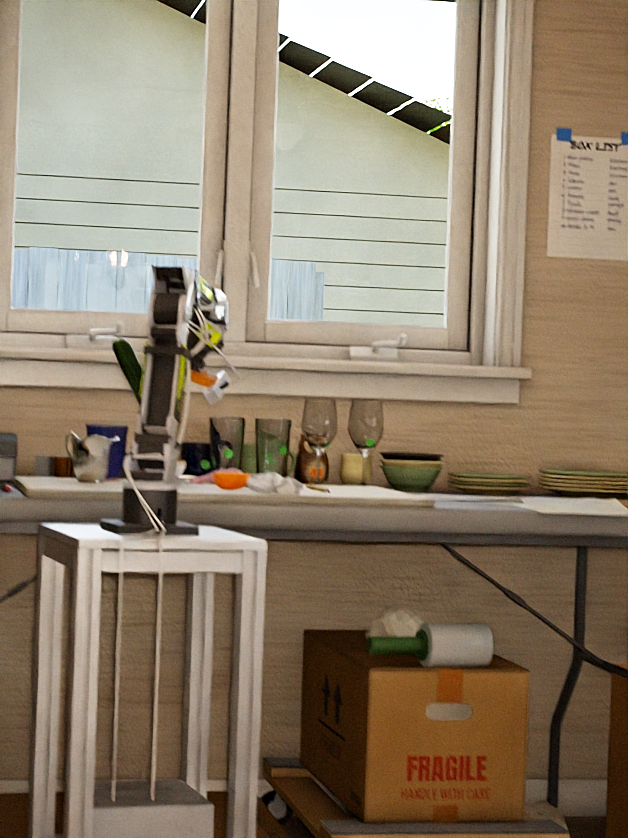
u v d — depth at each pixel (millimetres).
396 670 3753
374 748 3744
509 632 4547
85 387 4343
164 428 3423
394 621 3973
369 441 4262
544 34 4544
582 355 4572
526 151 4523
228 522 3645
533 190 4544
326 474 4377
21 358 4288
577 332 4569
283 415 4440
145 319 4493
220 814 3991
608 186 4577
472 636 3783
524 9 4484
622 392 4591
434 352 4592
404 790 3757
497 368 4490
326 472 4374
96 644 3202
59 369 4331
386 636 3764
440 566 4514
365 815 3743
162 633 4395
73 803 3194
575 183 4562
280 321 4554
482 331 4613
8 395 4324
